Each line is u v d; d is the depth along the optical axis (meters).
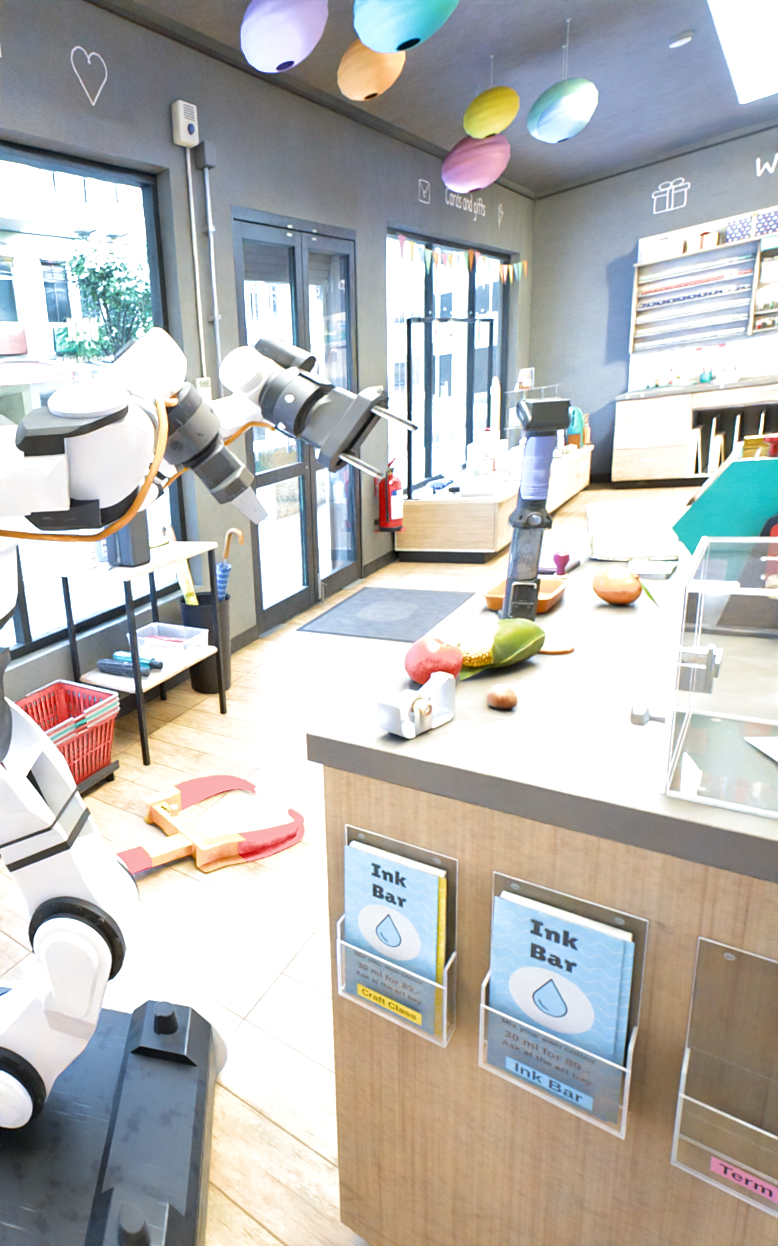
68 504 0.638
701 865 0.570
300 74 3.540
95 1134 1.096
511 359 6.813
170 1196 0.973
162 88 2.877
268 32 2.436
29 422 0.622
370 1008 0.814
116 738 2.862
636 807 0.594
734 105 5.062
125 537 2.491
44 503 0.632
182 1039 1.193
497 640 0.882
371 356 4.502
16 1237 0.970
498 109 3.620
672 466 6.029
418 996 0.772
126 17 2.680
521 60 3.774
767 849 0.537
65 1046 1.027
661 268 6.183
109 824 2.245
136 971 1.623
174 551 2.702
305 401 0.969
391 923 0.778
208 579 3.438
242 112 3.280
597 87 4.320
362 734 0.794
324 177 3.871
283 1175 1.146
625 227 6.306
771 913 0.545
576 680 0.845
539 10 3.270
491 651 0.867
